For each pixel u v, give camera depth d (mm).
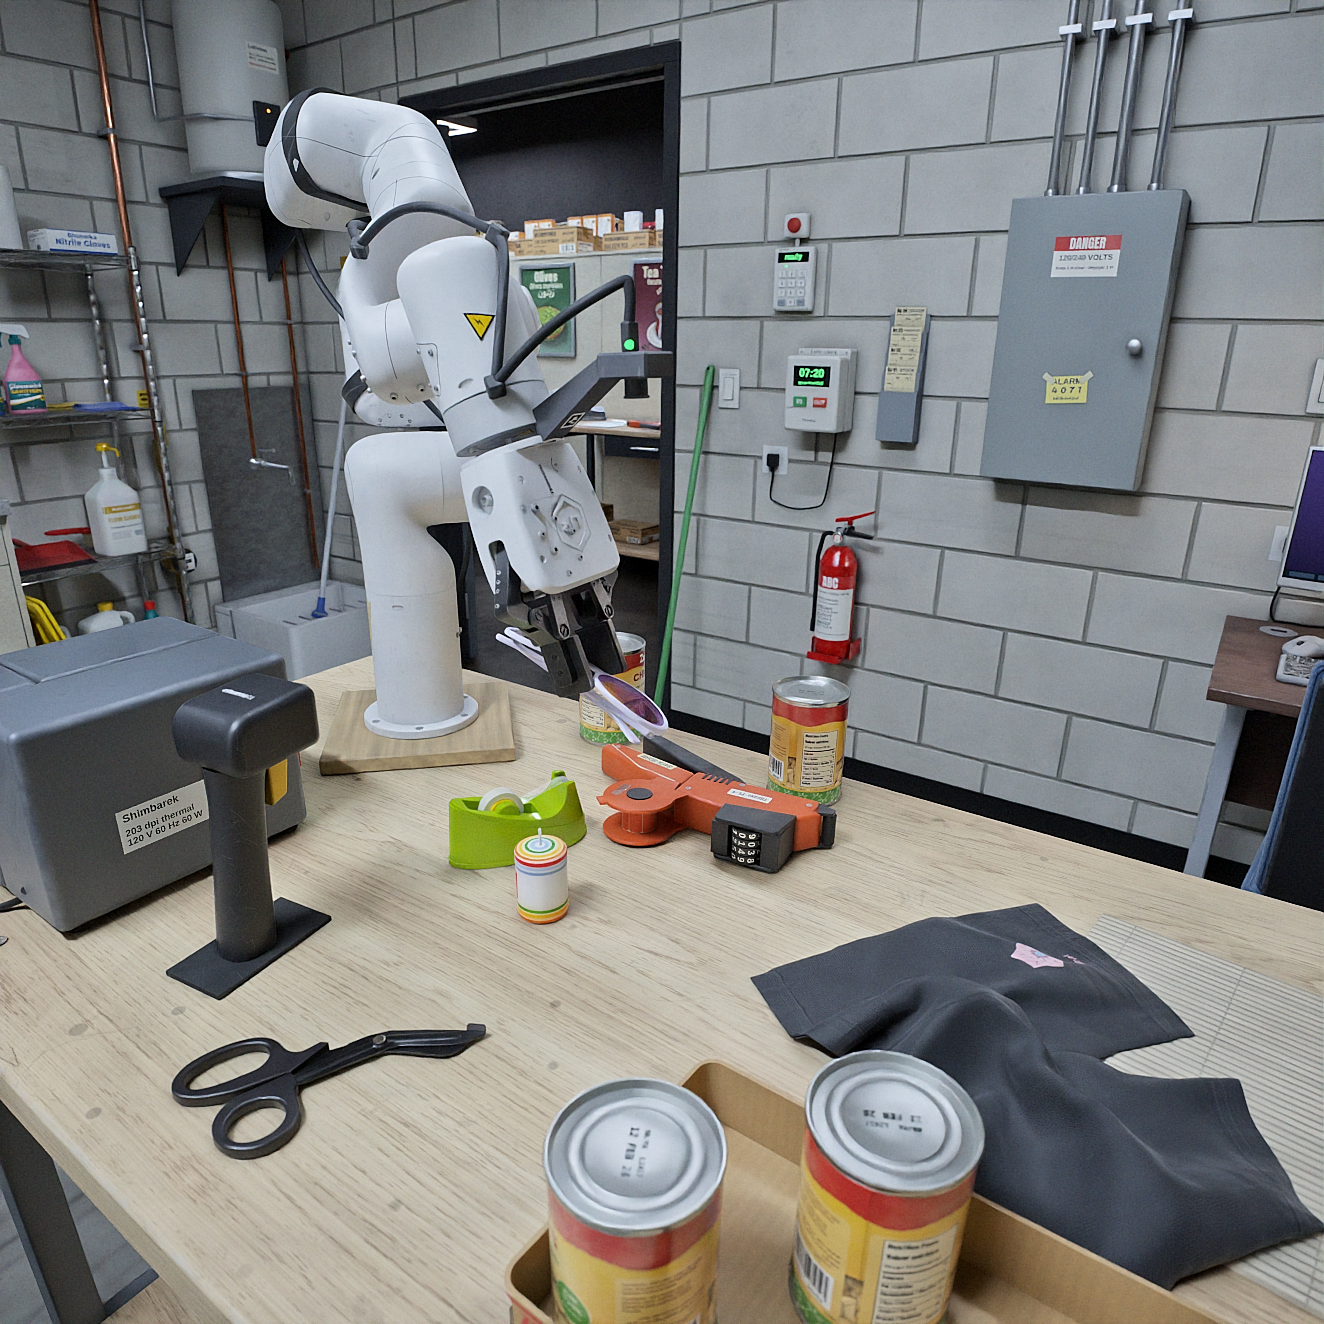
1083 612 2293
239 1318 395
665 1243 328
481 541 594
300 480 3853
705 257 2621
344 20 3140
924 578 2511
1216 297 1946
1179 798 2283
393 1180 466
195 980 605
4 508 2416
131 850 668
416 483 879
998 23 2031
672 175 2594
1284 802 1401
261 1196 454
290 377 3726
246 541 3701
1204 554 2101
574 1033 571
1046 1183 462
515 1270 379
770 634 2848
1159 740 2273
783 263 2457
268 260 3518
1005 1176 466
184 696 680
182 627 812
